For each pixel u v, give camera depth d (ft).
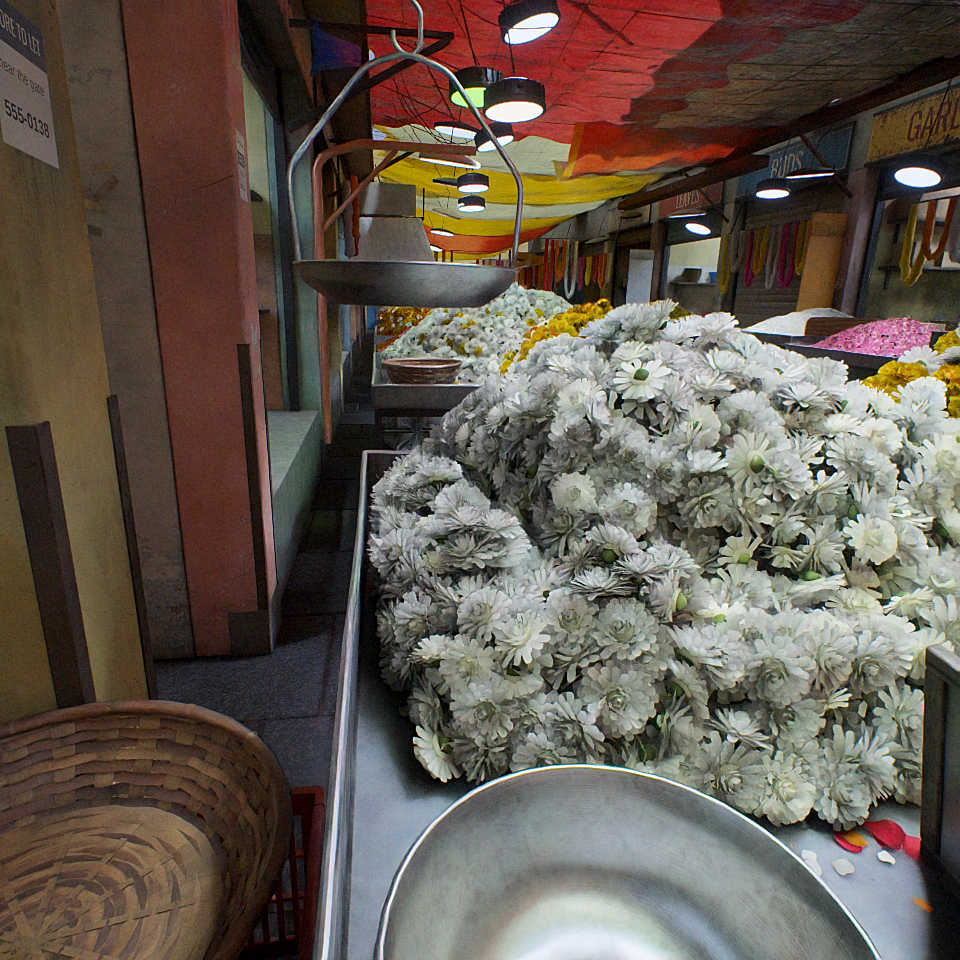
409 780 1.386
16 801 2.483
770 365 1.906
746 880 1.031
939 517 1.701
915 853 1.271
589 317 7.823
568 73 13.642
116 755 2.637
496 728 1.359
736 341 1.949
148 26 5.342
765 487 1.643
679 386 1.733
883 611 1.571
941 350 2.726
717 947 1.019
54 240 2.527
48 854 2.340
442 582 1.602
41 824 2.465
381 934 0.829
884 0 10.486
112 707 2.651
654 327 1.903
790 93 15.455
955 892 1.180
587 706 1.363
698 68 13.135
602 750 1.301
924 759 1.192
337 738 1.118
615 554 1.471
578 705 1.331
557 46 12.398
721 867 1.061
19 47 2.295
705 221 19.936
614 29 11.462
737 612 1.470
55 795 2.541
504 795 1.107
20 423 2.347
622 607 1.410
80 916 2.114
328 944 0.766
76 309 2.700
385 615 1.681
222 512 6.608
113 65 5.381
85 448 2.759
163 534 6.578
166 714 2.670
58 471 2.526
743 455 1.608
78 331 2.714
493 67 13.683
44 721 2.576
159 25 5.352
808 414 1.844
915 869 1.242
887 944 1.088
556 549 1.735
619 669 1.338
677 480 1.634
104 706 2.647
